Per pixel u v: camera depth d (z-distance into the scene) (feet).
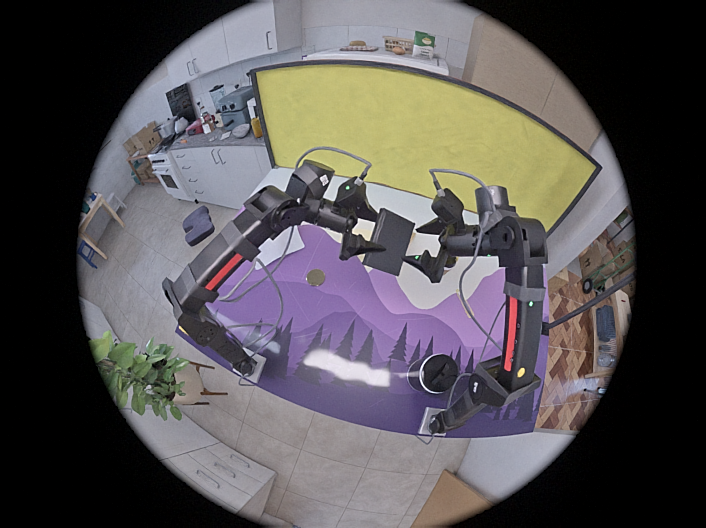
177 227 6.386
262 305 2.421
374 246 1.460
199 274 0.914
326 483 3.052
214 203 6.473
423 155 2.701
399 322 2.375
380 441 3.699
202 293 0.932
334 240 2.868
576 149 1.397
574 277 5.096
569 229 2.719
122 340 4.045
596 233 2.130
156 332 4.482
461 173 0.876
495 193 0.981
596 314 4.355
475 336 2.279
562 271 3.904
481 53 1.652
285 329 2.301
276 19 1.866
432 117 2.173
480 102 1.744
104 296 4.683
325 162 3.318
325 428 3.840
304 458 3.399
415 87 1.896
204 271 0.921
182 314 0.809
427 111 2.121
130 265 5.518
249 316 2.348
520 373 0.737
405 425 1.814
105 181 5.666
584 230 2.274
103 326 3.374
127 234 6.298
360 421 1.844
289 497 2.700
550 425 3.212
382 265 1.588
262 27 1.975
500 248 0.891
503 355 0.866
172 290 0.861
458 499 1.910
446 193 1.097
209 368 4.072
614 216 1.641
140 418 1.743
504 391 0.741
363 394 1.992
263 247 2.599
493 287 2.585
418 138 2.495
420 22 2.075
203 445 2.476
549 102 1.697
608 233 7.313
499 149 2.148
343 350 2.218
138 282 5.207
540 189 2.274
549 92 1.563
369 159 3.031
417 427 1.795
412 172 3.004
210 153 4.391
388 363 2.156
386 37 2.005
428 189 3.177
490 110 1.767
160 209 6.921
